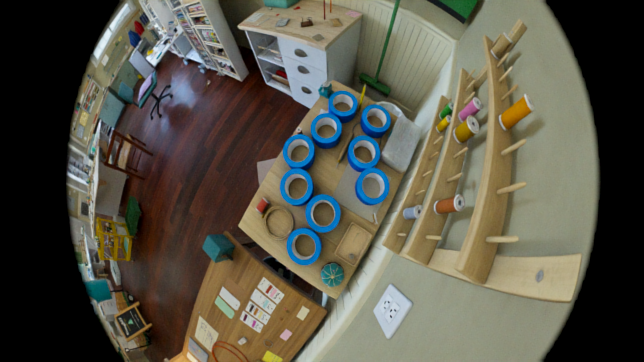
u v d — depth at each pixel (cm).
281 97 159.4
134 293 98.9
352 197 63.7
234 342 50.0
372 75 133.2
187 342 45.5
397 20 77.3
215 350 47.2
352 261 58.7
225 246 53.6
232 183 141.4
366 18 87.7
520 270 6.7
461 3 38.6
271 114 155.3
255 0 103.1
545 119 7.8
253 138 150.2
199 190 139.4
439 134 40.6
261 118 154.5
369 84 132.5
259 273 58.3
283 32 78.4
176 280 117.6
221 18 83.5
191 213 134.4
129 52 111.9
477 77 29.1
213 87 165.3
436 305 16.8
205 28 86.8
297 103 157.8
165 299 109.3
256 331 52.4
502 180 12.3
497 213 11.6
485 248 11.0
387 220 63.8
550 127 6.9
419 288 22.9
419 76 105.1
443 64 83.8
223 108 158.0
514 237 7.6
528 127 11.4
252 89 162.3
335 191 64.1
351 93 73.1
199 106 159.9
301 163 61.0
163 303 107.2
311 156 61.5
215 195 138.8
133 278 105.8
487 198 11.9
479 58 32.4
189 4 58.4
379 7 74.7
